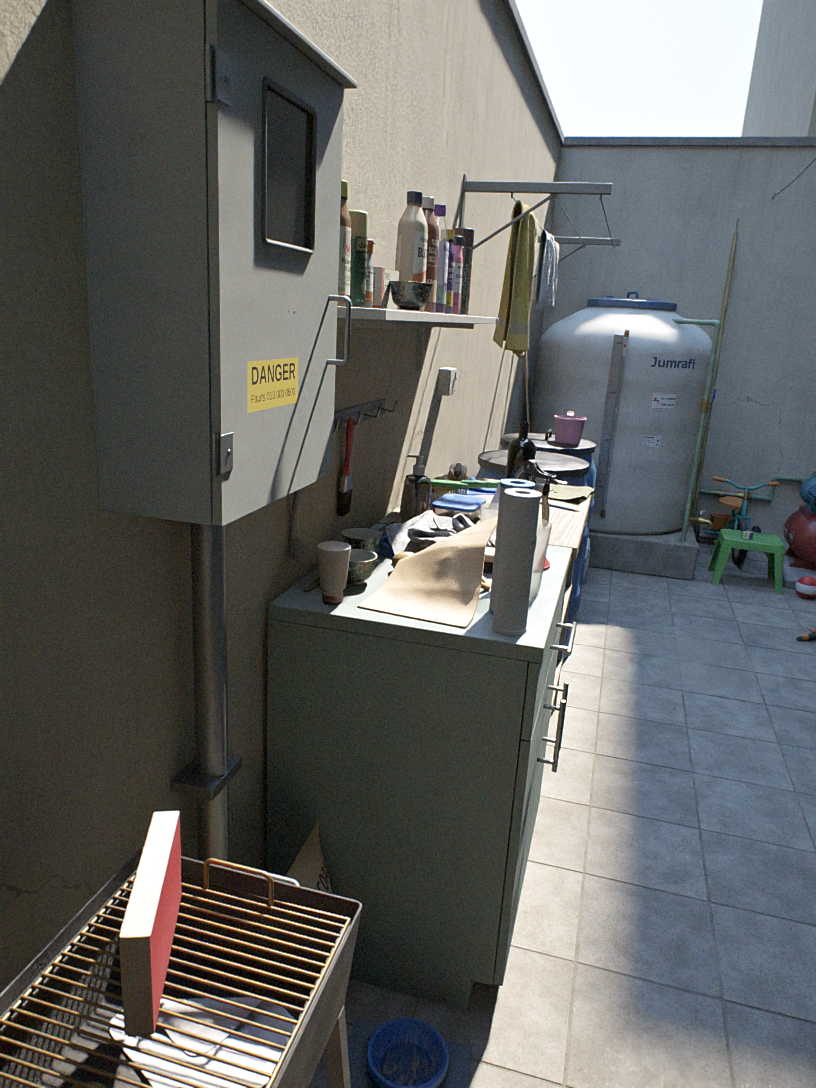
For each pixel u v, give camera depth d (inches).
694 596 161.55
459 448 120.29
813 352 191.18
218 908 36.00
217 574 44.24
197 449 35.12
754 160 184.12
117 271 33.91
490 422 145.51
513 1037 59.59
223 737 47.45
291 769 60.06
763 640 140.31
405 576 60.87
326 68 39.79
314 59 38.47
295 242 45.63
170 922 31.15
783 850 83.18
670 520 176.44
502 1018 61.16
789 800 92.25
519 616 53.33
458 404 115.25
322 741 58.62
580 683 119.20
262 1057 27.18
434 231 72.68
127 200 32.94
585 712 110.37
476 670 53.68
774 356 193.71
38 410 32.63
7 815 34.01
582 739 103.11
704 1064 58.33
